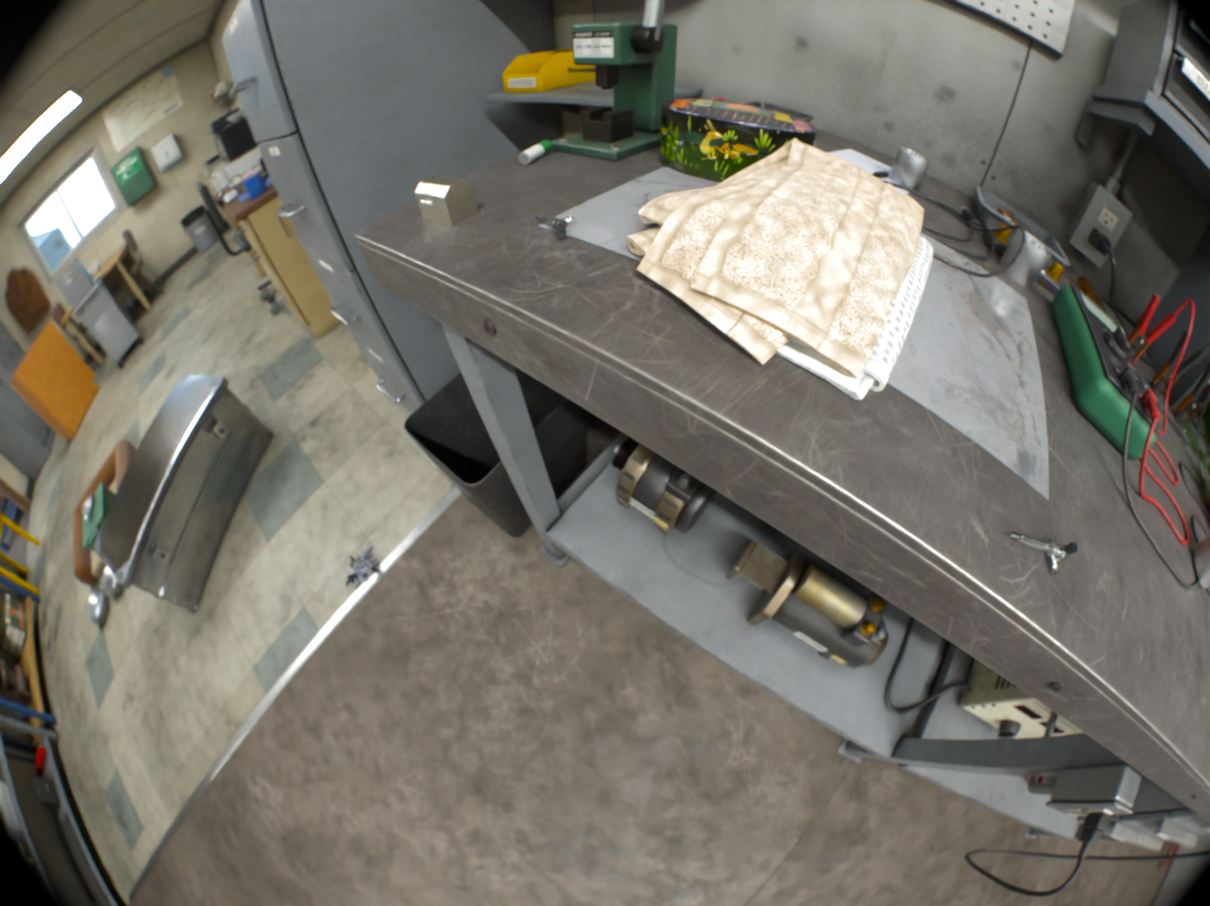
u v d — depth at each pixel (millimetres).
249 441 1158
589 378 223
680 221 200
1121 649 93
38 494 1044
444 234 273
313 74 340
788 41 415
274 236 1122
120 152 1149
